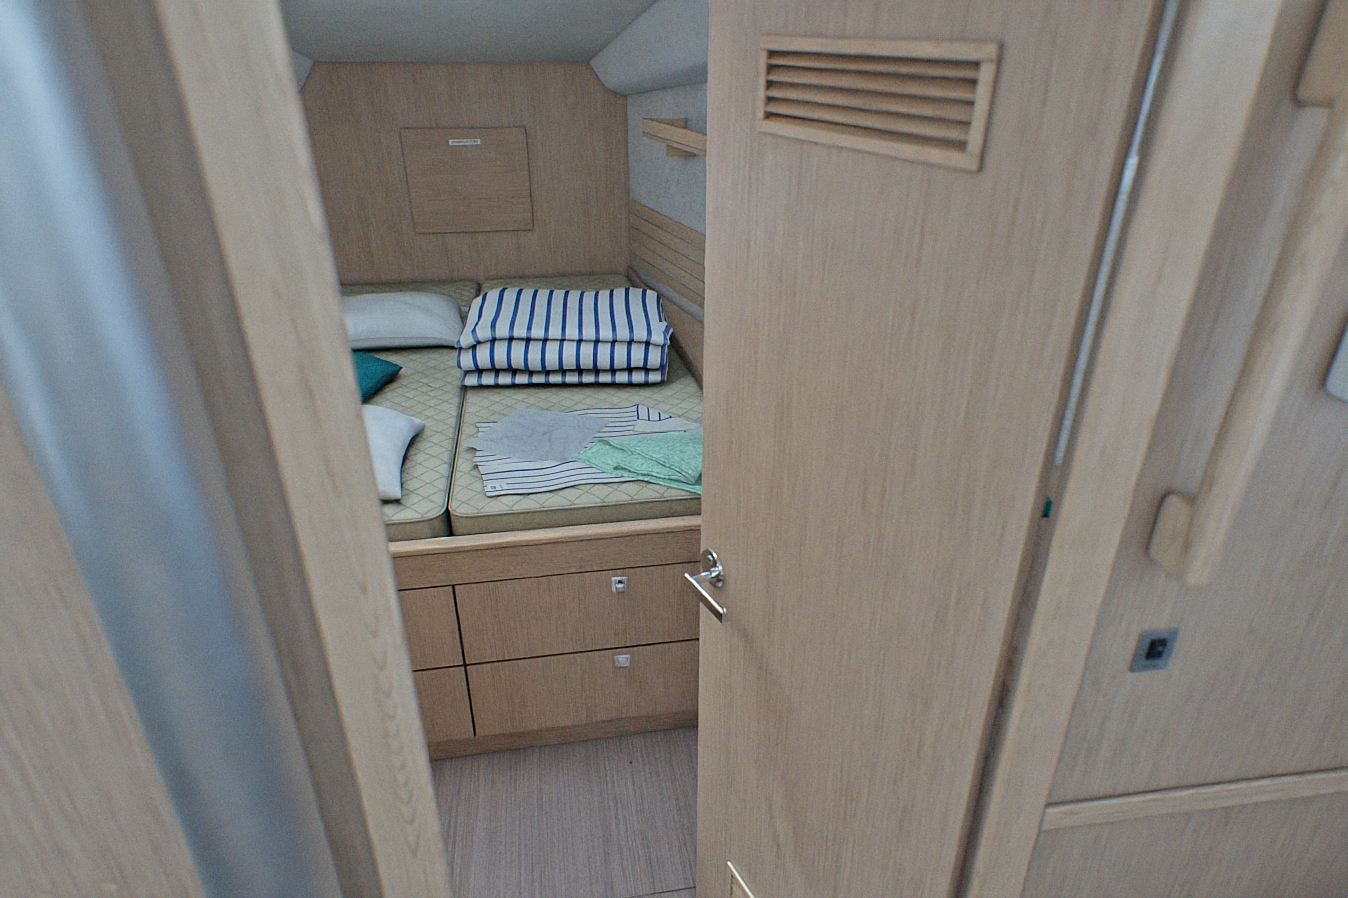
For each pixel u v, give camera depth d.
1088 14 0.627
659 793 2.111
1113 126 0.629
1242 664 0.895
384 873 0.812
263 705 0.604
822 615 1.125
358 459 0.613
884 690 1.041
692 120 2.895
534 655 2.086
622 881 1.901
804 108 0.926
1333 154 0.585
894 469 0.929
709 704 1.522
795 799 1.315
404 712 0.727
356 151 3.319
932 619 0.932
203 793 0.601
